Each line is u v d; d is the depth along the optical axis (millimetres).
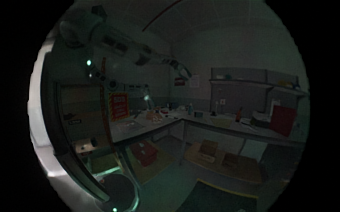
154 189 571
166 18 734
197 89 1324
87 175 166
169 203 390
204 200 369
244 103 765
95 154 651
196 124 788
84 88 535
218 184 536
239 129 476
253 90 633
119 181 435
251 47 470
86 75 197
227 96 954
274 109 268
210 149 1025
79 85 427
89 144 497
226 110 987
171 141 1756
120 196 275
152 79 1382
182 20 765
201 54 1132
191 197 447
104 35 108
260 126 402
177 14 633
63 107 306
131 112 921
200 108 1329
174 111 1228
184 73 1466
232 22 457
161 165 847
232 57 768
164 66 1562
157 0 344
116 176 482
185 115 992
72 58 85
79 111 507
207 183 605
